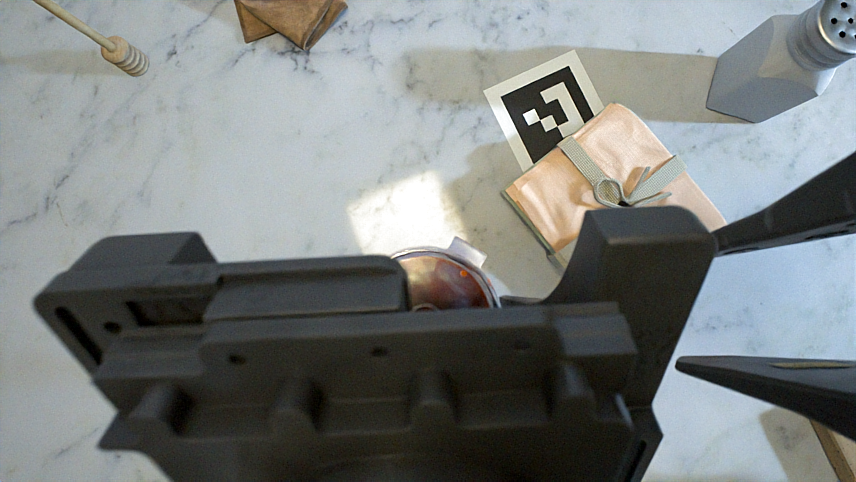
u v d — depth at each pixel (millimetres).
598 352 62
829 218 84
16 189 330
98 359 79
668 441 319
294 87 337
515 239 330
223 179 332
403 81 338
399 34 341
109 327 74
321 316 61
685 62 341
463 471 66
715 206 332
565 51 341
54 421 318
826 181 84
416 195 332
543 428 63
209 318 63
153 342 67
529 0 344
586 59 340
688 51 341
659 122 337
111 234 328
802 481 318
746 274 329
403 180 332
